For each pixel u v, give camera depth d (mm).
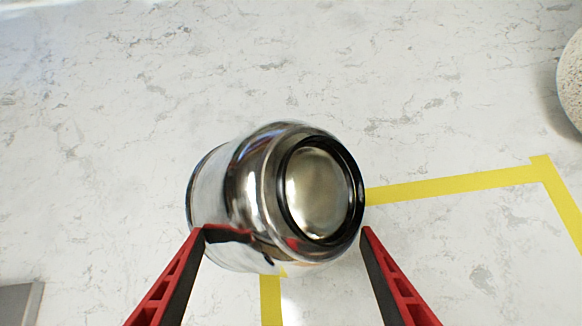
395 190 316
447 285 272
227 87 405
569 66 274
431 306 265
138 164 364
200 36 456
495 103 352
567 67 277
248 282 290
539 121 336
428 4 438
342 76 393
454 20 418
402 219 302
